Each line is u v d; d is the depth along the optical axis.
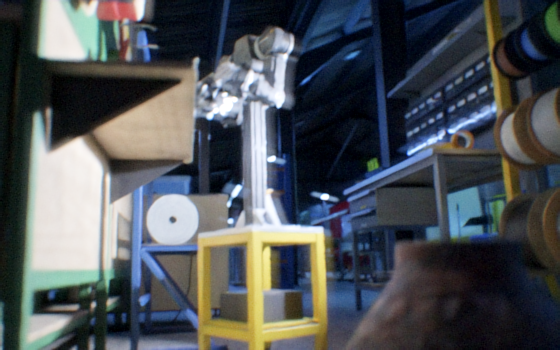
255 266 1.582
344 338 2.269
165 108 1.353
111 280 2.879
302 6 7.515
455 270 0.764
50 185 1.097
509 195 2.337
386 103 4.150
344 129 21.917
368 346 0.774
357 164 23.886
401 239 3.948
